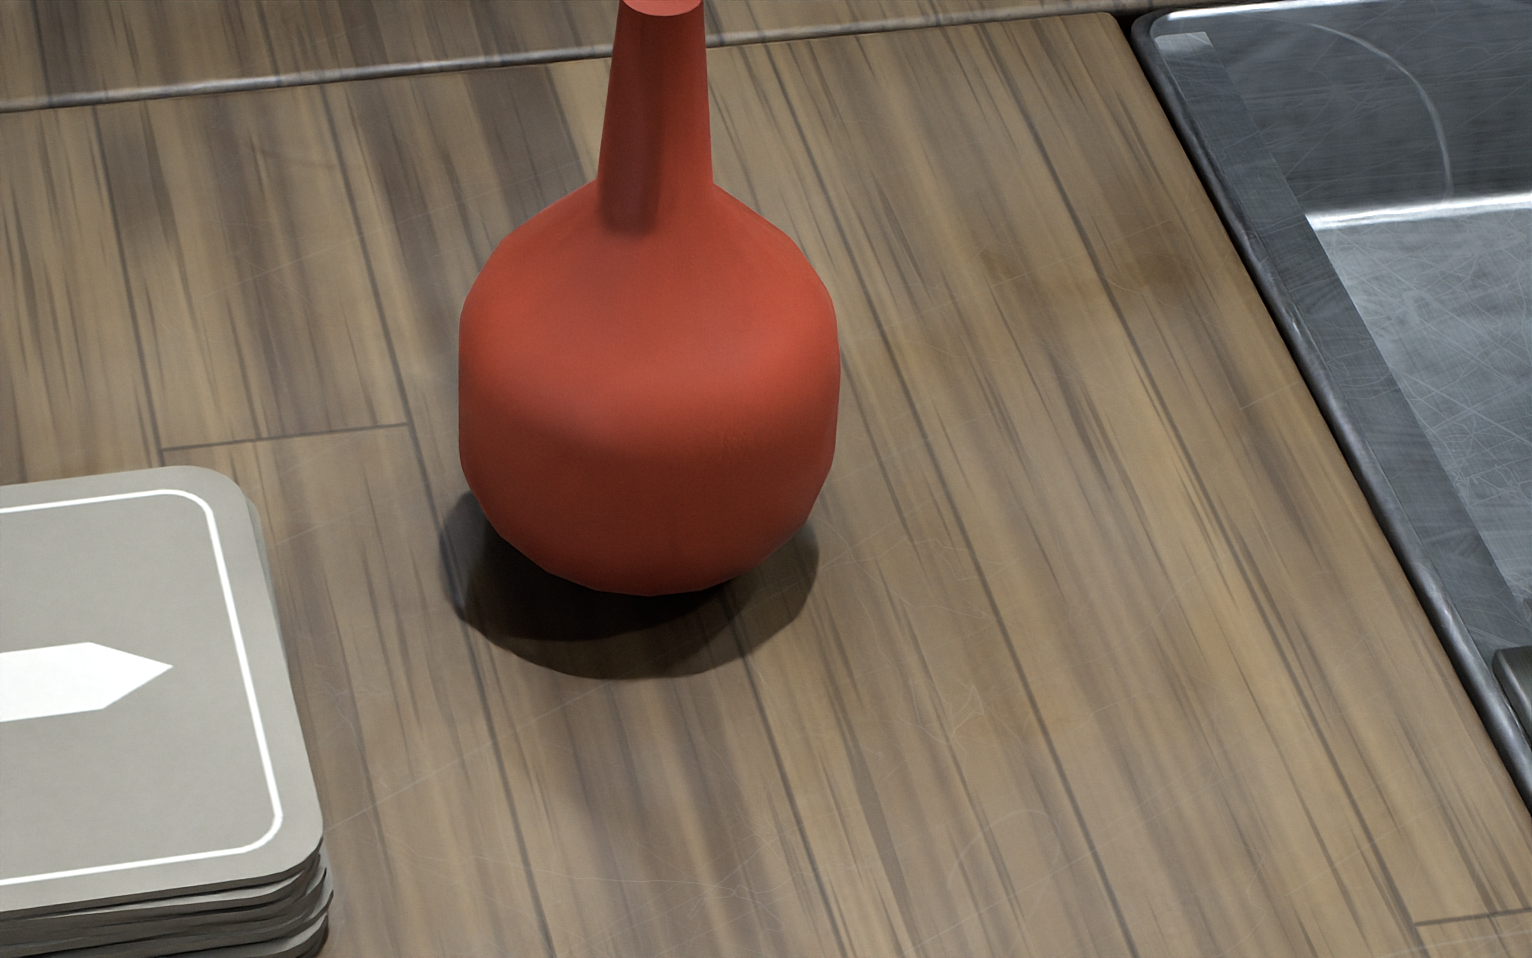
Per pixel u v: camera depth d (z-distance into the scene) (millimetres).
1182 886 592
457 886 588
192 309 686
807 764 609
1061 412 671
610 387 593
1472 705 624
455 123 727
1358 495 658
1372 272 788
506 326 601
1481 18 774
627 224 593
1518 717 627
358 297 689
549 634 628
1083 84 741
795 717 616
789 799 603
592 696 618
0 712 584
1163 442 666
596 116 730
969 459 662
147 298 688
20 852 563
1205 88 749
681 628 630
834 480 657
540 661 624
